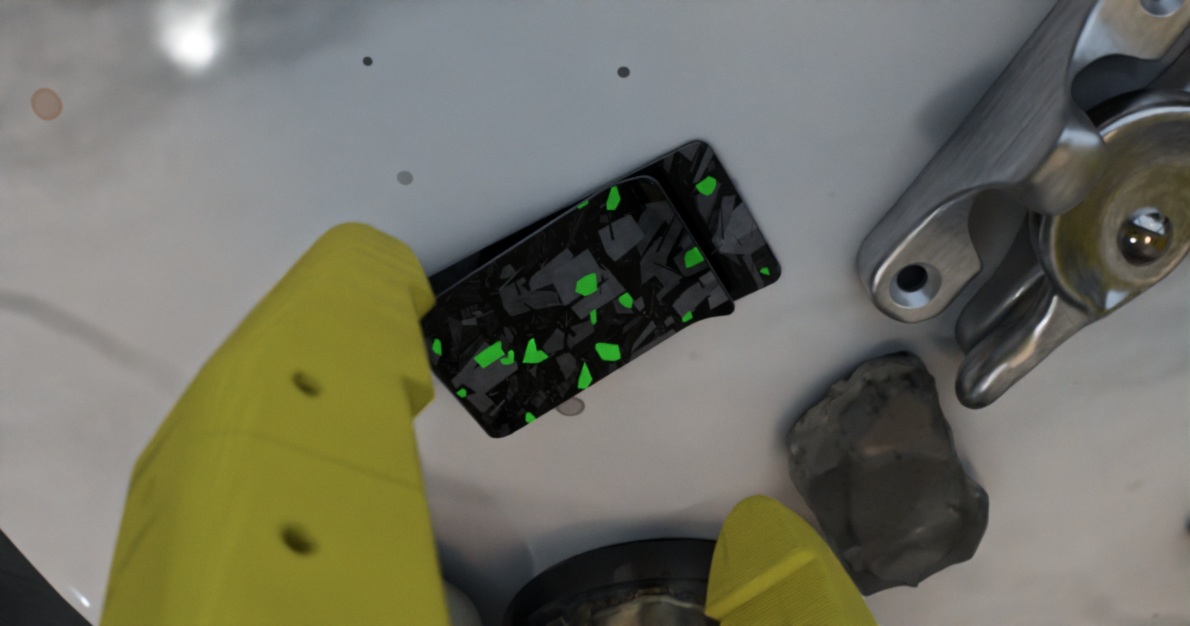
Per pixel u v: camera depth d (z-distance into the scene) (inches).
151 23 4.49
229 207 5.15
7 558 55.53
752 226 5.05
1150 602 7.14
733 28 4.45
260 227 5.22
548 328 5.27
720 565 3.22
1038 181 4.03
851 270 5.24
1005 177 4.16
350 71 4.65
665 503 6.39
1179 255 4.50
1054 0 4.21
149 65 4.63
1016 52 4.40
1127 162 4.14
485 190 5.04
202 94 4.74
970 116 4.60
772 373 5.69
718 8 4.39
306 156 4.95
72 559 7.26
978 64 4.46
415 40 4.55
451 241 5.23
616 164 4.92
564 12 4.44
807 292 5.34
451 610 6.26
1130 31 3.97
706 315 5.35
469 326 5.18
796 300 5.37
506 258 5.03
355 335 2.07
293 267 2.23
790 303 5.38
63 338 5.78
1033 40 4.30
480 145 4.88
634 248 5.12
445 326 5.16
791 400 5.81
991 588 6.94
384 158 4.94
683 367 5.69
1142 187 4.28
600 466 6.20
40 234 5.29
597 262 5.13
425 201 5.09
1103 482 6.21
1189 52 4.24
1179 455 6.05
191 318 5.62
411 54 4.59
